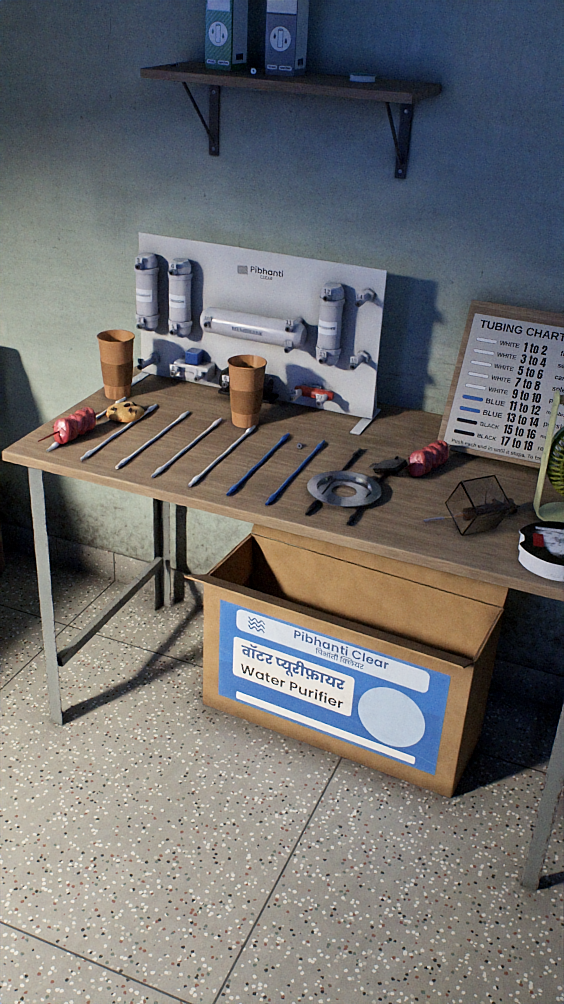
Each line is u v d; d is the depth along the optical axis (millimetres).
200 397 2405
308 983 1889
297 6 2004
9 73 2459
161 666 2706
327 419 2323
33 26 2379
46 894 2040
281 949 1951
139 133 2392
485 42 2009
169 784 2324
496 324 2182
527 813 2294
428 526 1902
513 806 2311
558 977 1924
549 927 2024
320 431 2263
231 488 1984
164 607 2950
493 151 2095
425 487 2043
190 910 2021
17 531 3138
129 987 1866
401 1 2038
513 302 2217
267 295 2291
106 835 2183
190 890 2064
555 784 1962
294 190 2303
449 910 2049
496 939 1993
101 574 3075
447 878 2121
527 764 2435
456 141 2115
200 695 2608
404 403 2429
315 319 2270
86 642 2520
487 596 2334
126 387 2363
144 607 2946
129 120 2388
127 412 2249
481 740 2504
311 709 2408
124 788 2307
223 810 2261
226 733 2485
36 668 2675
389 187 2214
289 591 2593
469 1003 1867
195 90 2291
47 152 2514
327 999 1862
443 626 2416
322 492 1992
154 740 2452
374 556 2446
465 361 2195
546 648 2574
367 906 2049
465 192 2154
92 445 2147
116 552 3021
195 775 2354
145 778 2338
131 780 2330
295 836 2204
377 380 2431
